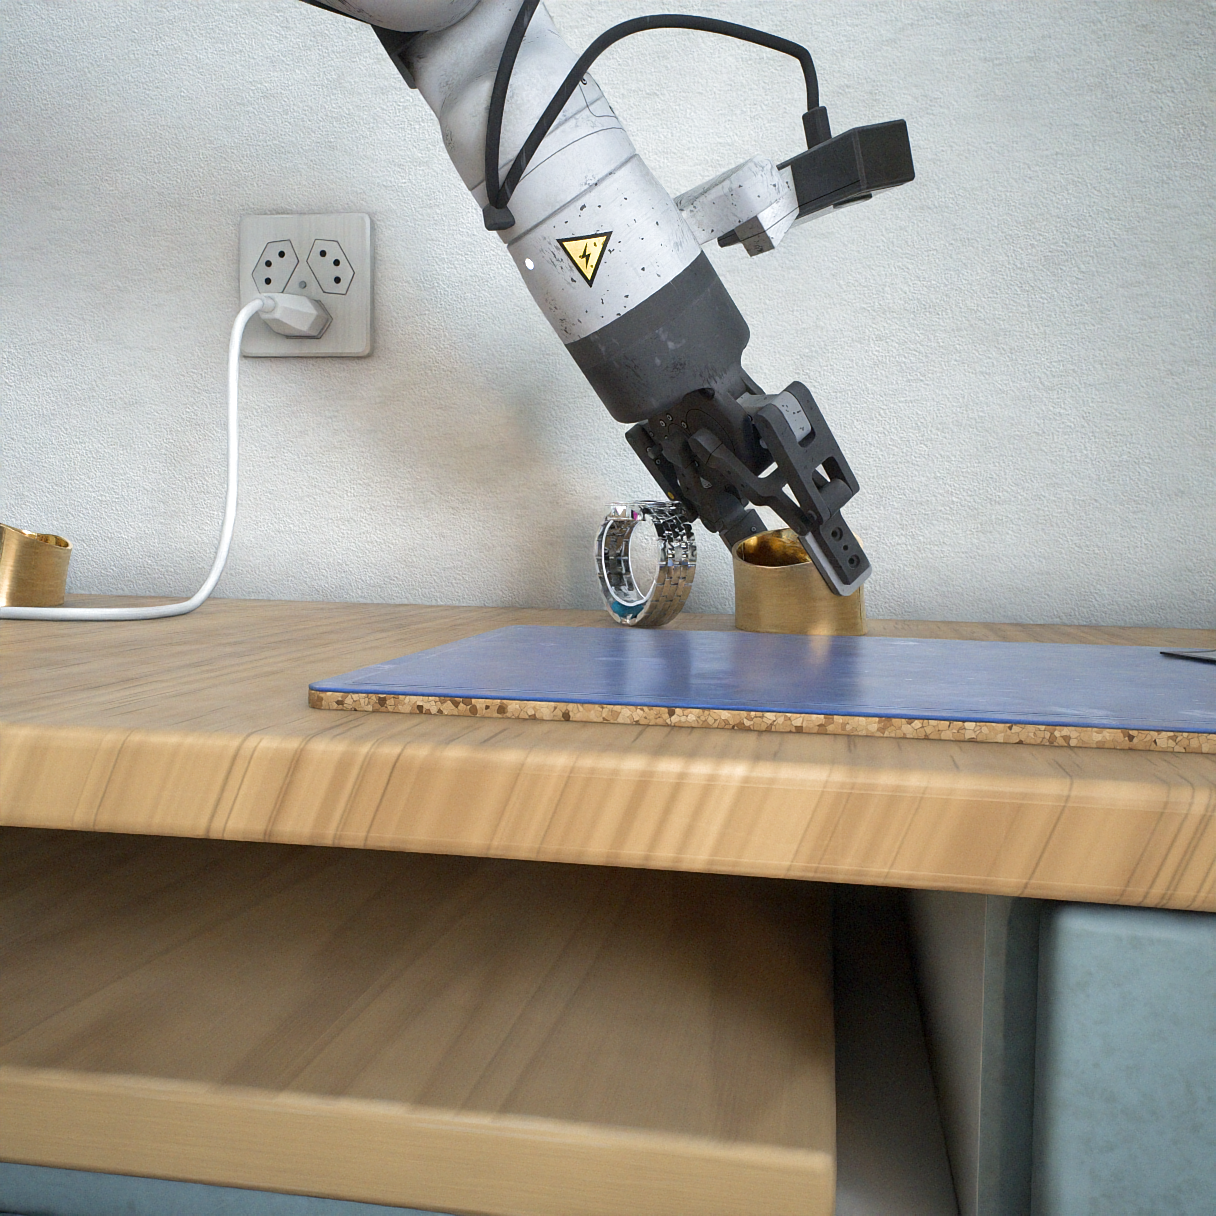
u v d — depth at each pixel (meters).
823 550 0.541
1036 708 0.299
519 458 0.739
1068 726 0.280
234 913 0.437
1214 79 0.654
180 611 0.613
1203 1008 0.243
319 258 0.745
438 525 0.752
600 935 0.420
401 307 0.747
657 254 0.496
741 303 0.708
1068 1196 0.250
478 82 0.479
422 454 0.750
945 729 0.285
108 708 0.311
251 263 0.754
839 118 0.691
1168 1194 0.247
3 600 0.636
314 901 0.452
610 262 0.492
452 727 0.290
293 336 0.752
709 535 0.720
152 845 0.527
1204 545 0.670
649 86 0.710
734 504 0.605
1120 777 0.246
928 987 0.399
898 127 0.514
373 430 0.755
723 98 0.702
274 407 0.767
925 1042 0.401
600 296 0.498
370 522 0.760
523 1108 0.295
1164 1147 0.246
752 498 0.537
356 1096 0.300
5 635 0.496
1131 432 0.673
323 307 0.747
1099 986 0.246
